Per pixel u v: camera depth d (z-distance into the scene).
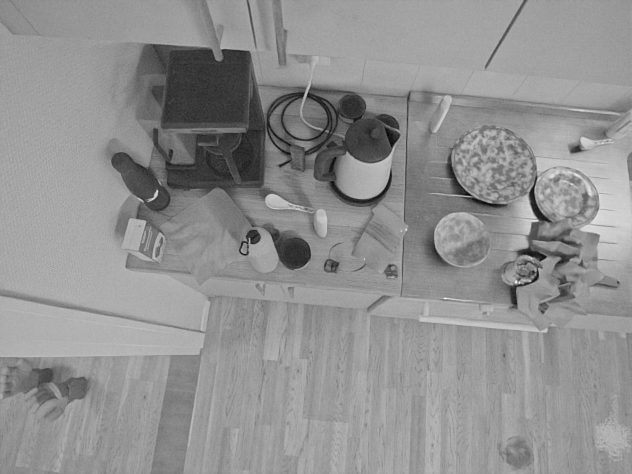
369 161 0.931
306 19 0.545
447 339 1.903
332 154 0.951
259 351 1.881
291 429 1.787
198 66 0.866
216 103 0.841
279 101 1.225
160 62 1.176
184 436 1.771
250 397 1.823
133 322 1.122
